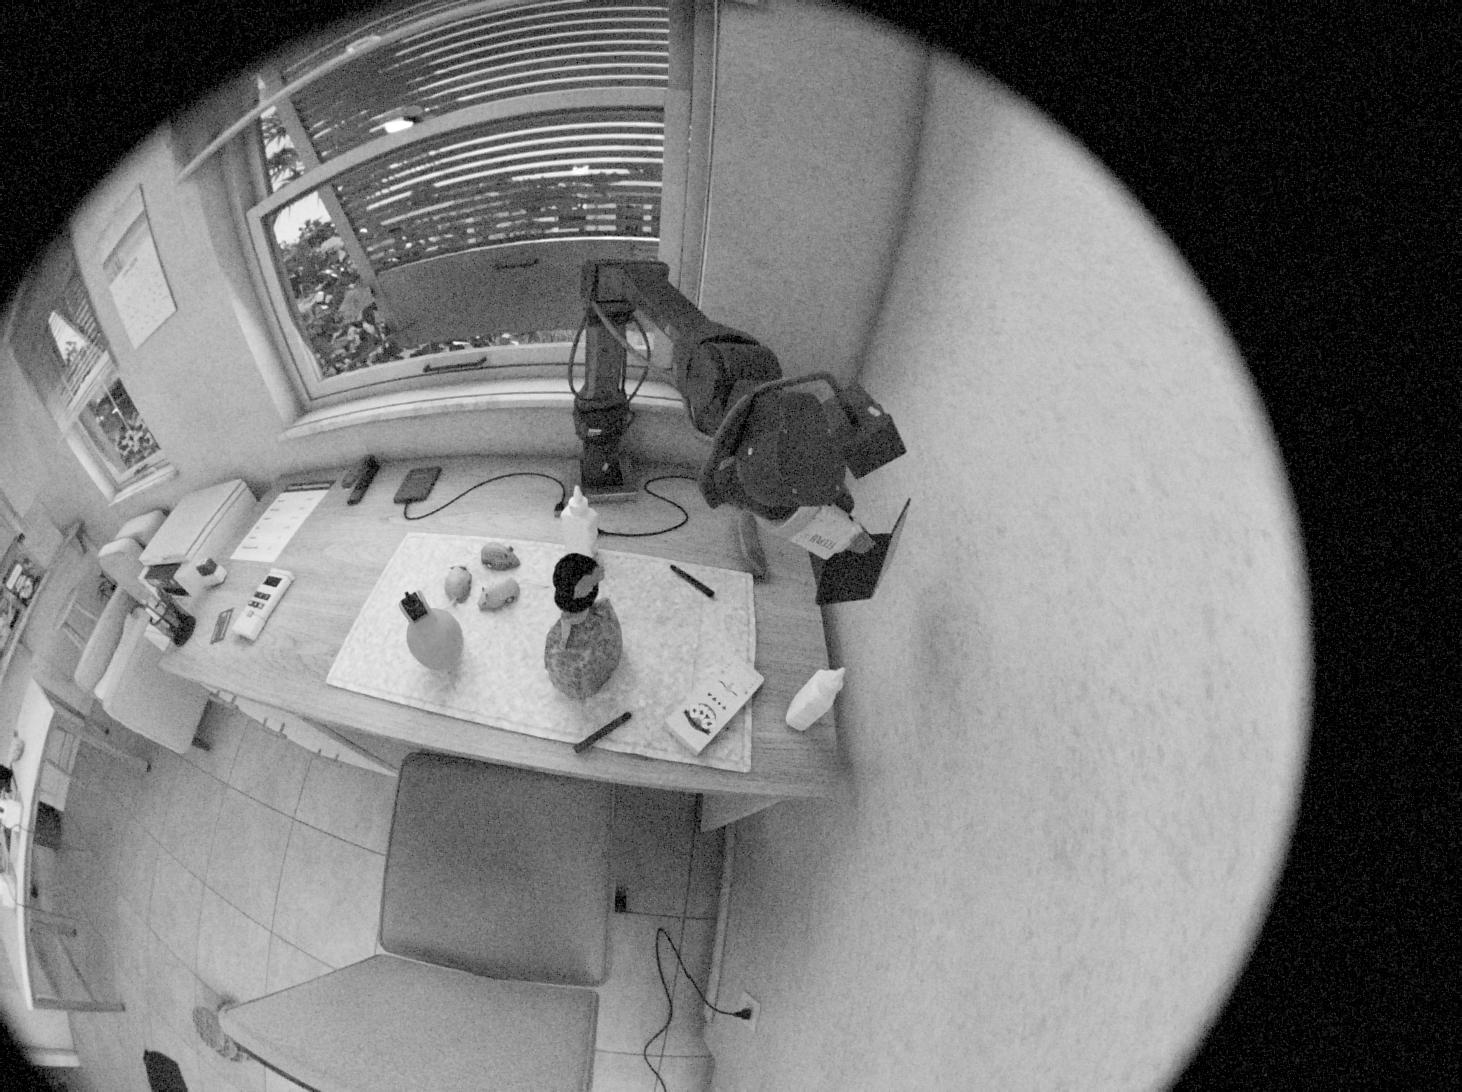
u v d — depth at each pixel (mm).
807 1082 326
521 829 715
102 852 825
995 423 233
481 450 800
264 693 526
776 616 591
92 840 833
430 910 625
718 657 552
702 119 195
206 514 688
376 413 680
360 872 1040
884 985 296
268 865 1008
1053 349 122
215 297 331
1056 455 164
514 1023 389
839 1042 317
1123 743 113
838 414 226
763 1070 452
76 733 660
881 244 286
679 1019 854
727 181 271
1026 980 127
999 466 242
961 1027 163
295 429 704
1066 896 127
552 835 710
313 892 987
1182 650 65
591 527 579
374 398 719
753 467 224
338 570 649
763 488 228
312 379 673
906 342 350
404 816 712
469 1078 244
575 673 472
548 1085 255
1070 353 105
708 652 556
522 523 688
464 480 761
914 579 412
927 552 383
